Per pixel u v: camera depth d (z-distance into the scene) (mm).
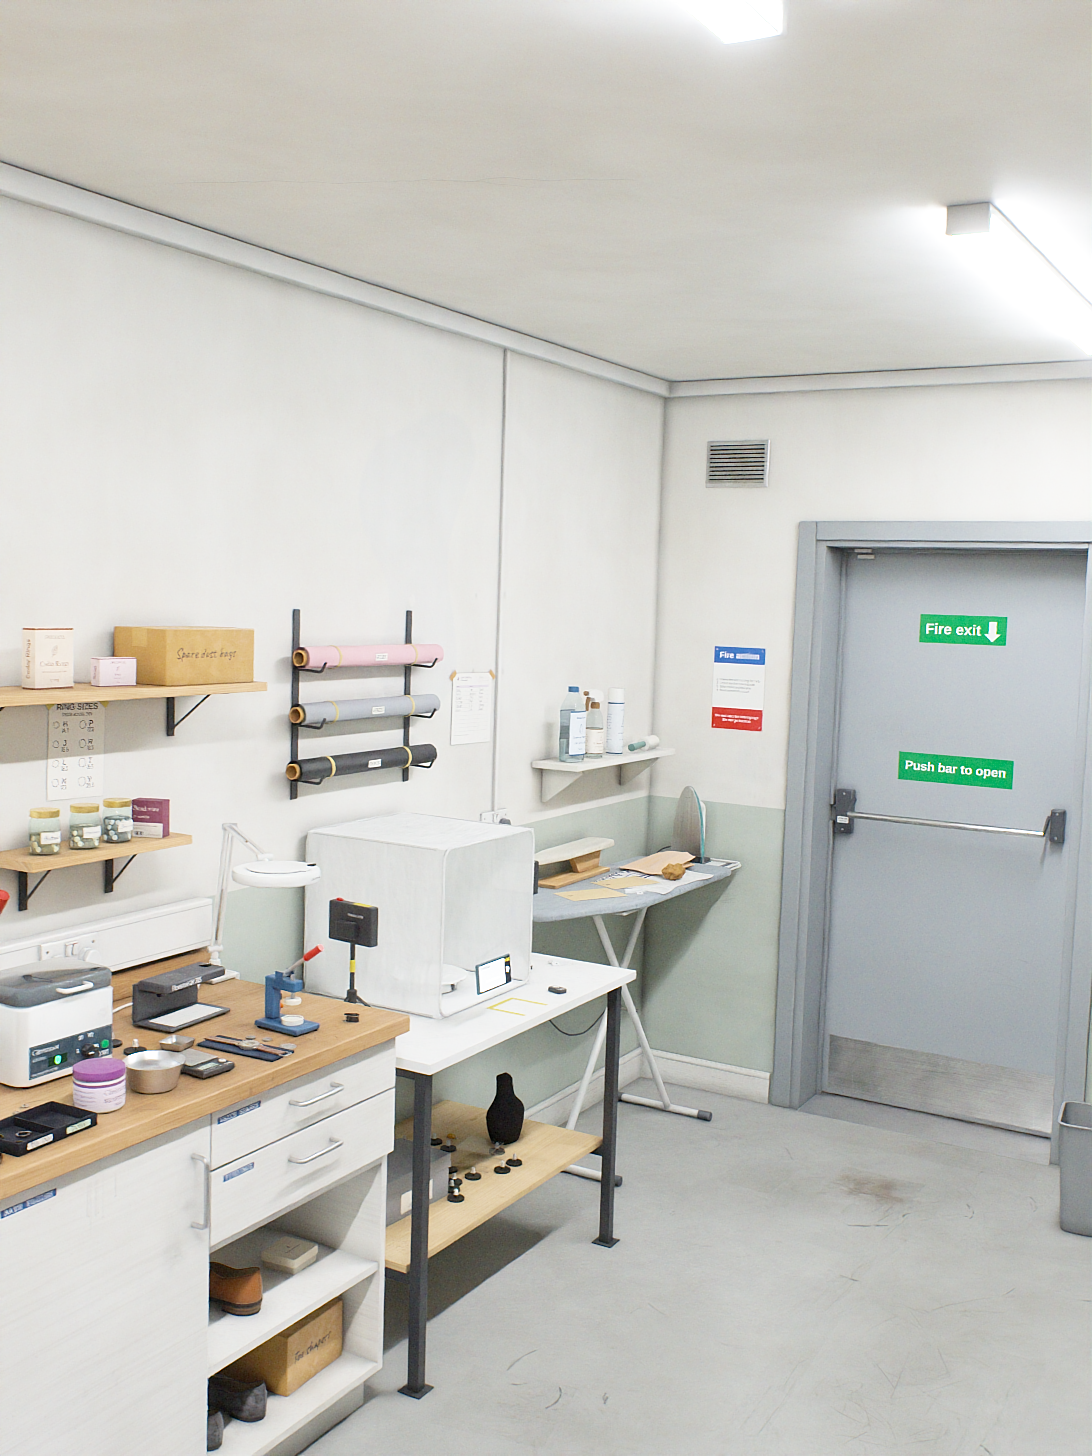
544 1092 4930
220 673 3158
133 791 3214
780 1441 3163
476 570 4337
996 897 5042
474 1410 3245
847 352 4556
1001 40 2022
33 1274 2324
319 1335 3151
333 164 2711
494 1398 3296
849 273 3469
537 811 4753
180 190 2924
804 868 5169
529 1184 3770
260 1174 2788
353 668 3860
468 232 3190
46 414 2937
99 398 3051
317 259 3498
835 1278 3935
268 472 3518
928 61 2107
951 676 5073
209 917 3390
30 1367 2333
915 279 3511
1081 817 4671
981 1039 5098
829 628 5153
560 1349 3519
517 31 2043
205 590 3362
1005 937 5035
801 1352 3541
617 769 5225
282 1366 3059
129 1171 2490
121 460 3115
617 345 4560
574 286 3711
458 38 2076
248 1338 2849
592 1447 3119
